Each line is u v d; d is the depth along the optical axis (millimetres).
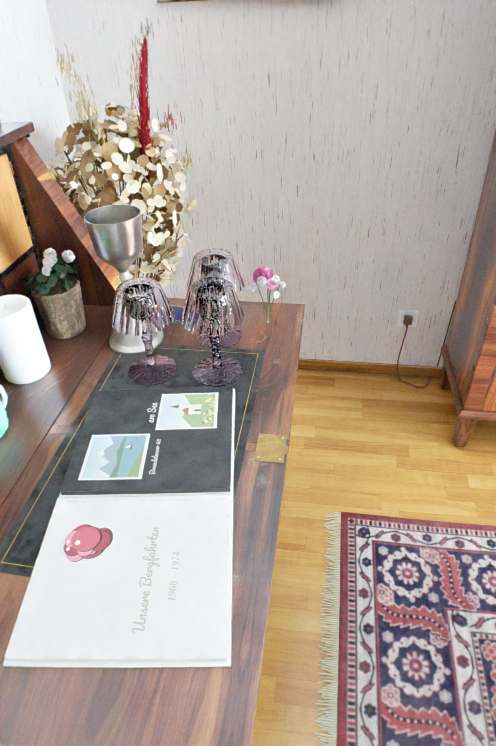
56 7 1634
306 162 1838
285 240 2036
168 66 1705
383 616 1448
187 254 2139
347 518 1724
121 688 598
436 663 1336
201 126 1813
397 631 1411
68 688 598
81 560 725
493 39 1515
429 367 2292
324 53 1614
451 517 1716
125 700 587
